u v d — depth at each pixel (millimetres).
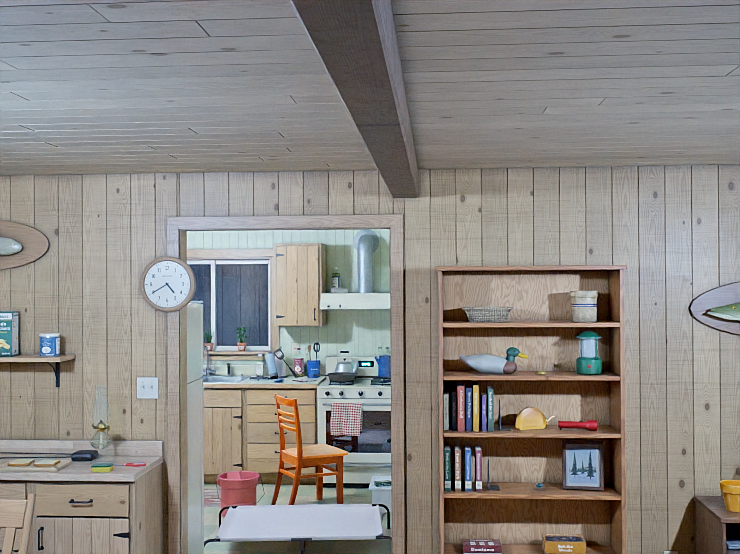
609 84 2638
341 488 6921
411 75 2509
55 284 4769
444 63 2373
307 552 5838
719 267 4509
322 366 8277
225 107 2952
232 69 2426
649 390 4529
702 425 4508
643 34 2101
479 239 4600
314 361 8104
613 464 4430
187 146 3797
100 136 3524
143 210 4735
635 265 4539
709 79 2580
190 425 5222
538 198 4579
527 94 2775
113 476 4263
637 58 2331
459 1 1845
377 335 8262
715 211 4512
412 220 4627
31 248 4758
